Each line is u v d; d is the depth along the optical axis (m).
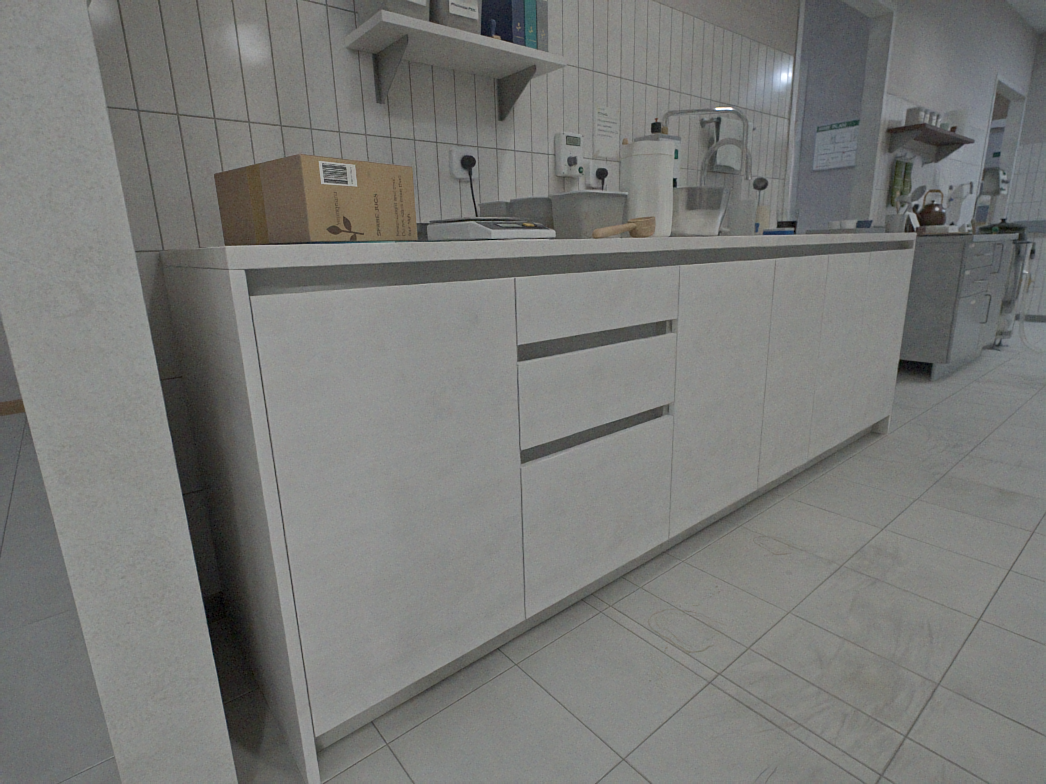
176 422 1.232
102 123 0.607
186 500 1.272
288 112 1.267
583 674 1.157
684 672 1.154
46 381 0.615
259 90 1.223
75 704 1.115
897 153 3.532
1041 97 5.202
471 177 1.549
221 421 0.945
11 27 0.551
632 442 1.316
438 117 1.502
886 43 3.182
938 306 3.310
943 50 3.725
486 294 0.975
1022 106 5.237
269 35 1.217
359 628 0.929
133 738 0.734
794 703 1.070
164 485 0.706
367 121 1.384
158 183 1.137
